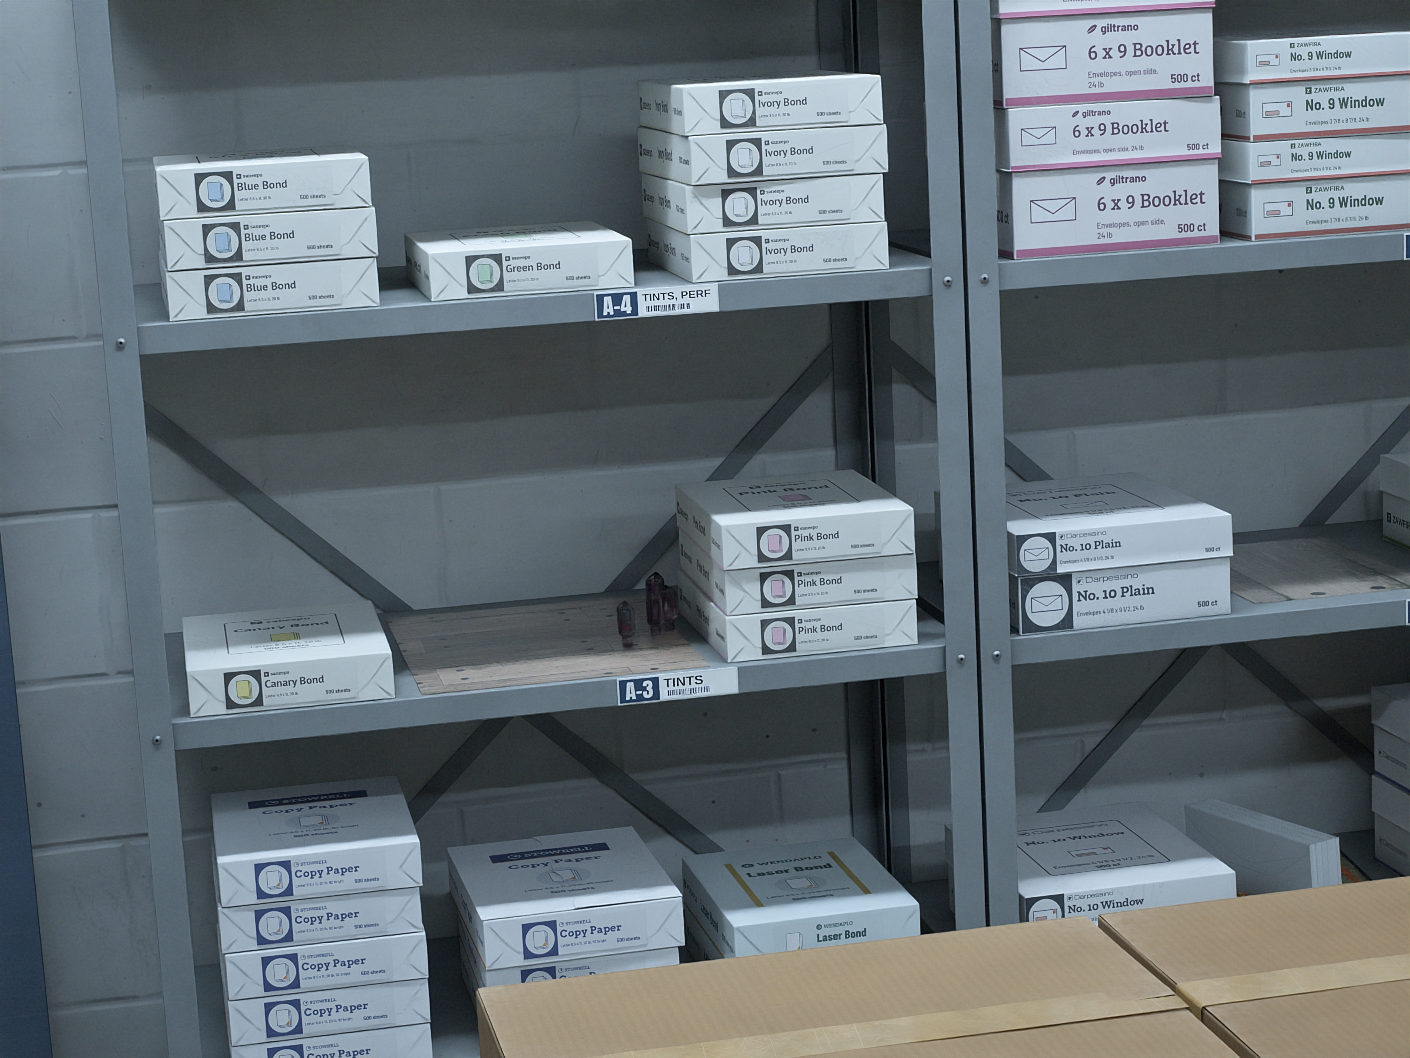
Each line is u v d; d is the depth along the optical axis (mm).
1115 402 3661
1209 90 3140
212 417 3426
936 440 3620
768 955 2177
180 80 3351
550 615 3430
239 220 2947
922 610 3358
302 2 3364
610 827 3620
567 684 3100
